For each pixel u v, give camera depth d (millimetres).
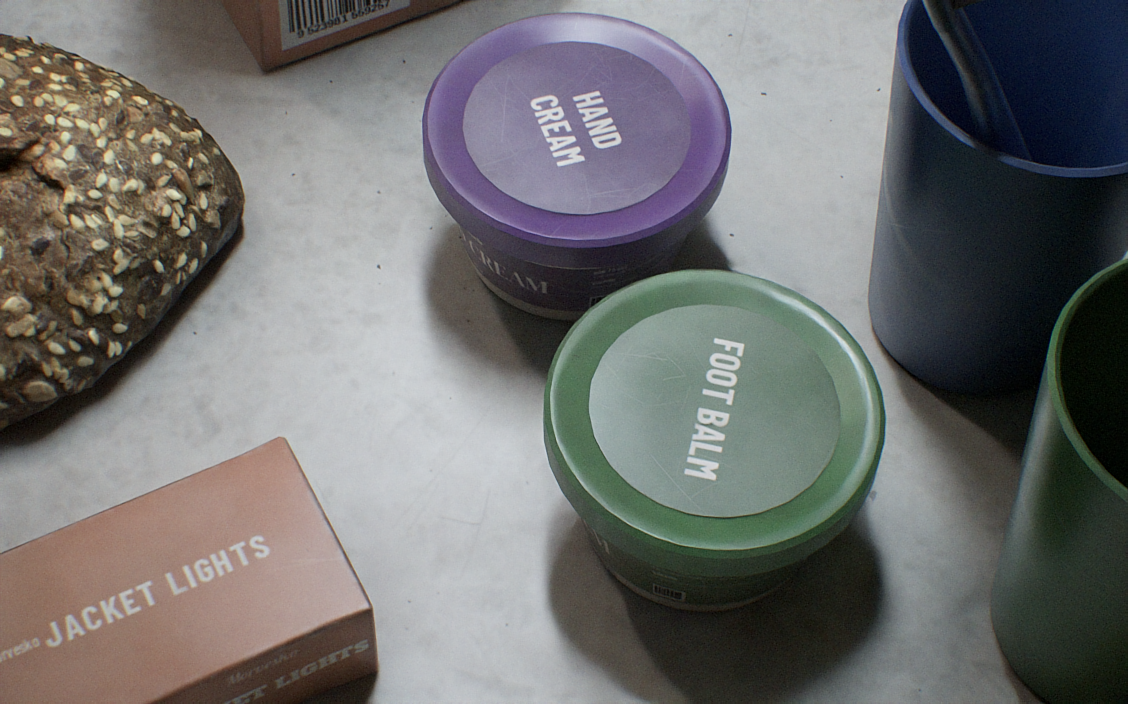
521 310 510
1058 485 391
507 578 464
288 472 444
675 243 493
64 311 474
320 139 541
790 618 461
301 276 513
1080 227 434
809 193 536
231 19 564
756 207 532
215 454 481
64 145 485
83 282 475
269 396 492
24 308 470
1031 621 432
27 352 470
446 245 521
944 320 474
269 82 552
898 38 438
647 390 444
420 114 547
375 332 504
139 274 483
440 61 559
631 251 471
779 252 524
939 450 489
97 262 477
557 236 467
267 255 517
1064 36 472
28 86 495
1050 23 471
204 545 432
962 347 480
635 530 422
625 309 456
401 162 537
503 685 449
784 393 445
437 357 500
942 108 488
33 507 471
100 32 561
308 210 526
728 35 569
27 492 473
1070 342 406
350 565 432
